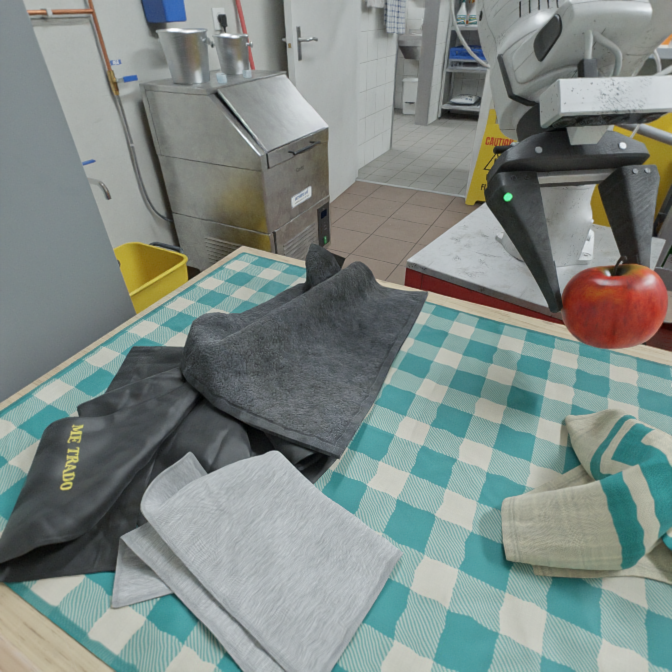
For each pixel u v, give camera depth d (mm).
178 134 1750
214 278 544
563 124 319
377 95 3738
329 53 2620
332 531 278
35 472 303
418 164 3911
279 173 1761
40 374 443
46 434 327
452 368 406
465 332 449
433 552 271
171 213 2094
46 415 365
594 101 306
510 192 346
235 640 232
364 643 233
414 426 351
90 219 444
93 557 269
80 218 435
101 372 407
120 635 237
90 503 277
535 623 239
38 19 1394
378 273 2350
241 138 1620
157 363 412
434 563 265
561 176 365
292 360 384
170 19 1674
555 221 776
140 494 300
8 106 355
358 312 463
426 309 483
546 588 253
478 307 487
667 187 1149
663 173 1126
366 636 235
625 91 308
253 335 370
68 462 309
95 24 1528
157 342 441
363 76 3422
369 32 3314
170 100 1676
